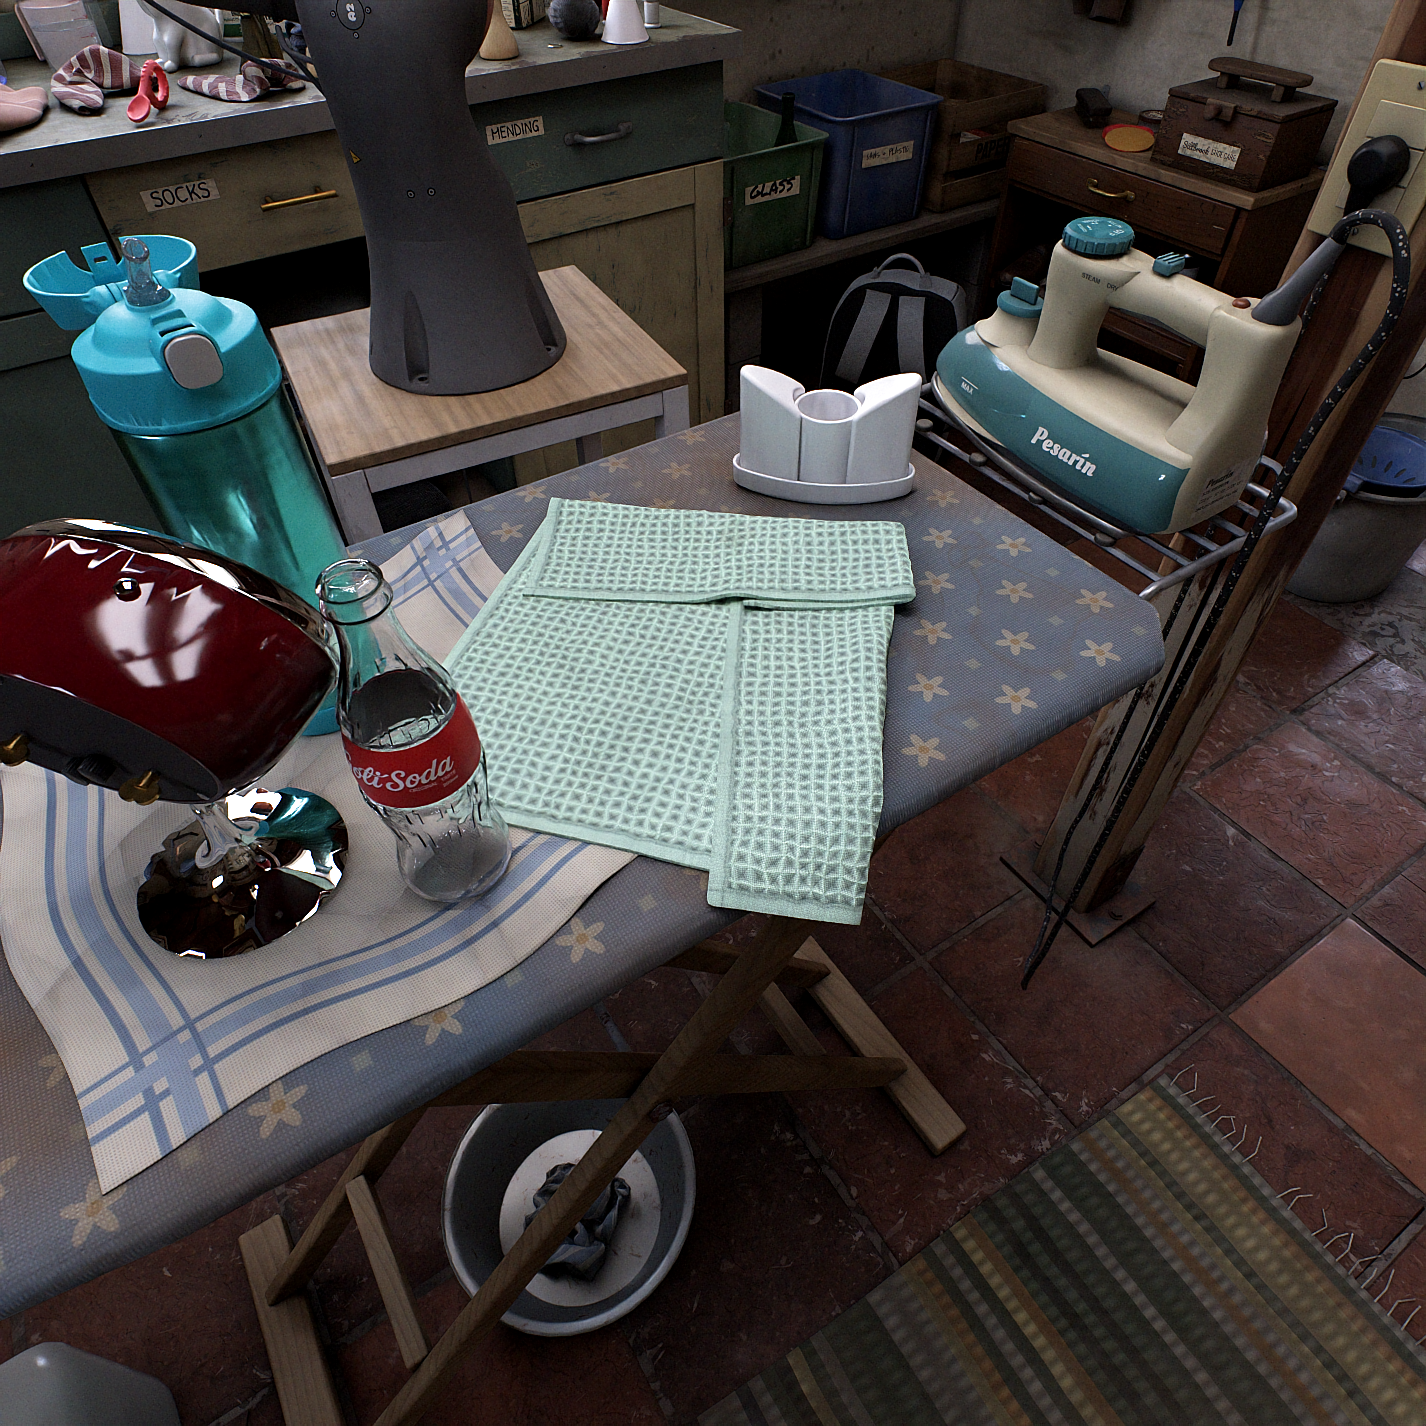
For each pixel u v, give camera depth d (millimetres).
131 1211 342
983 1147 1185
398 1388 1023
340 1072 375
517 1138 1162
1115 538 620
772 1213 1137
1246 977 1339
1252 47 1927
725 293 2107
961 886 1453
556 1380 1025
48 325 1331
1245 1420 987
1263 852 1488
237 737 316
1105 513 614
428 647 550
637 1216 1133
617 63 1511
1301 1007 1306
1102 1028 1290
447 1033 386
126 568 321
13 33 1521
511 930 417
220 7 909
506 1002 395
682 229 1787
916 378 592
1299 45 1857
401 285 1021
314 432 1025
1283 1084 1233
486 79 1423
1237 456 580
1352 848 1489
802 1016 1311
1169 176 1890
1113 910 1397
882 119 2101
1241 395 542
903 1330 1047
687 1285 1085
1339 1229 1113
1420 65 660
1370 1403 995
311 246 1453
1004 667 530
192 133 1269
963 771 486
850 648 528
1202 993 1325
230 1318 1072
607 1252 1107
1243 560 606
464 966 405
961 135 2413
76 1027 389
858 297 2067
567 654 539
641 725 499
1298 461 549
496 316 1049
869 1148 1187
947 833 1524
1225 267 1881
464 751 370
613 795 467
